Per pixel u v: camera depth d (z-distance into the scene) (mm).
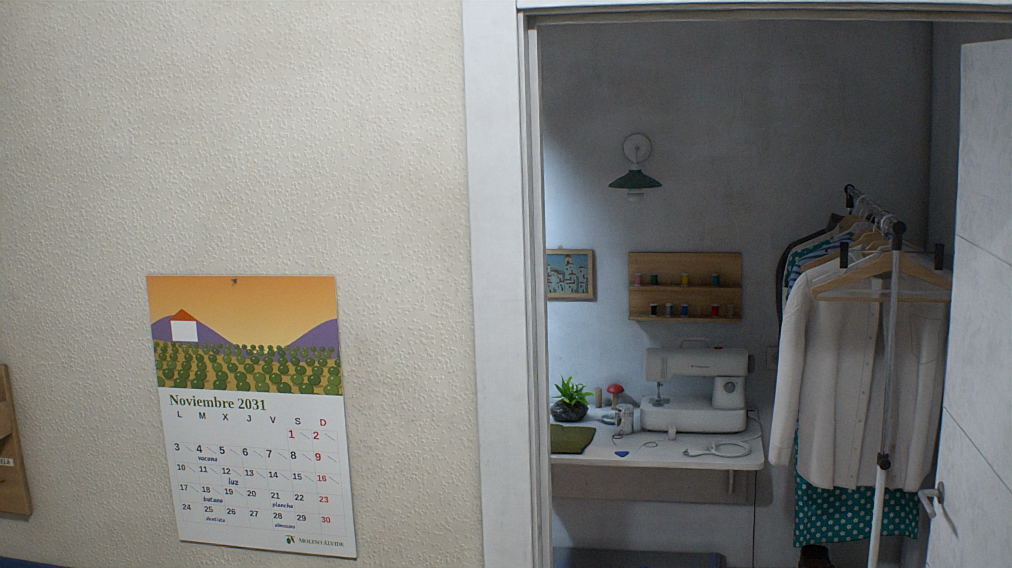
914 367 2686
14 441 1471
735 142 3379
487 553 1343
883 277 2672
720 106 3362
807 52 3260
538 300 1295
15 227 1398
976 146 1867
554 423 3508
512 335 1265
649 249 3525
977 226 1873
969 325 1930
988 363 1799
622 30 3371
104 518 1483
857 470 2769
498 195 1227
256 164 1295
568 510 3817
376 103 1243
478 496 1338
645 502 3745
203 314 1359
